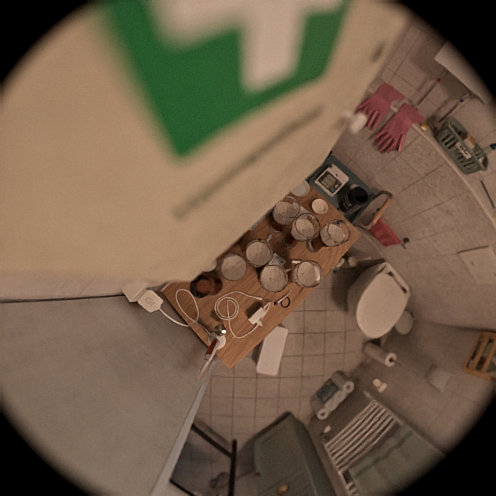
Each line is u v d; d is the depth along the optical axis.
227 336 0.605
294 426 1.036
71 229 0.056
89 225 0.062
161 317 0.521
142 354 0.331
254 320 0.575
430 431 0.479
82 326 0.252
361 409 0.959
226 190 0.132
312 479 0.567
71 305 0.260
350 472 0.546
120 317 0.362
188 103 0.054
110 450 0.129
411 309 1.177
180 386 0.342
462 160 0.391
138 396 0.238
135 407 0.215
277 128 0.111
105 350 0.259
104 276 0.095
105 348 0.262
